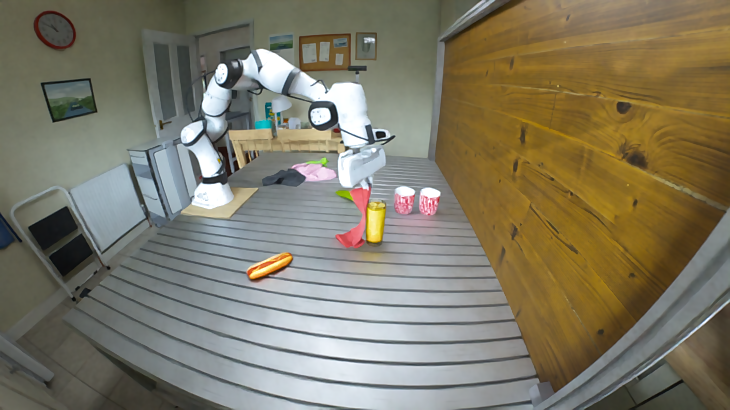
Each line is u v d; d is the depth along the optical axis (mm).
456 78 1108
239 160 1979
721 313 198
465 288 618
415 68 2256
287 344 467
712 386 125
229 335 469
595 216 296
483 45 739
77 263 1111
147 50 1536
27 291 786
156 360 367
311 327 513
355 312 557
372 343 479
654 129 181
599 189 289
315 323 523
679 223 150
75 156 1159
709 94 110
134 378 542
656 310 146
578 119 332
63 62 920
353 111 603
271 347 463
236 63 653
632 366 155
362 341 495
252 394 353
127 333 402
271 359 429
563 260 369
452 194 1161
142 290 534
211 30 2113
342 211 998
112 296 487
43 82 817
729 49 85
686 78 130
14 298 703
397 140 2642
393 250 776
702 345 169
